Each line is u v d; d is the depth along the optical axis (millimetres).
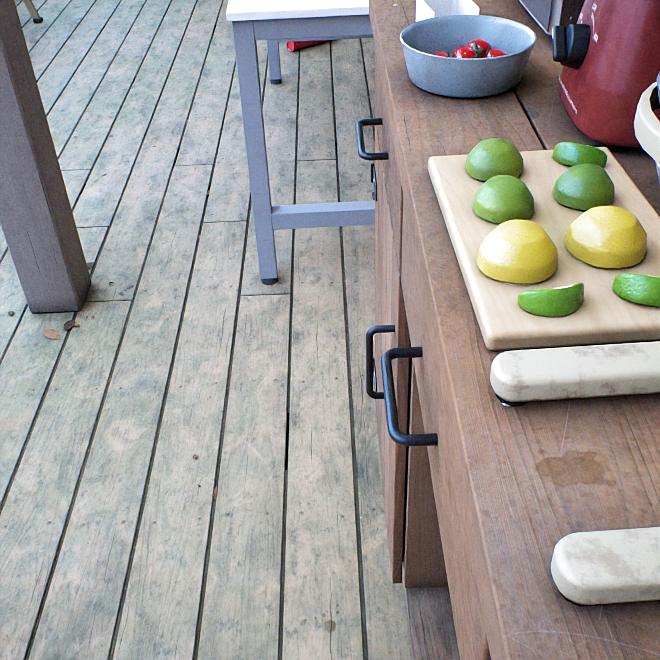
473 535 442
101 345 2026
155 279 2254
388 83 918
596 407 488
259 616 1407
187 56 3702
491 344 527
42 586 1470
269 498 1616
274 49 3299
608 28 714
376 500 1603
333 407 1820
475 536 435
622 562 371
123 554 1520
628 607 381
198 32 3973
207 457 1711
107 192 2674
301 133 2991
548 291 527
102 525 1576
